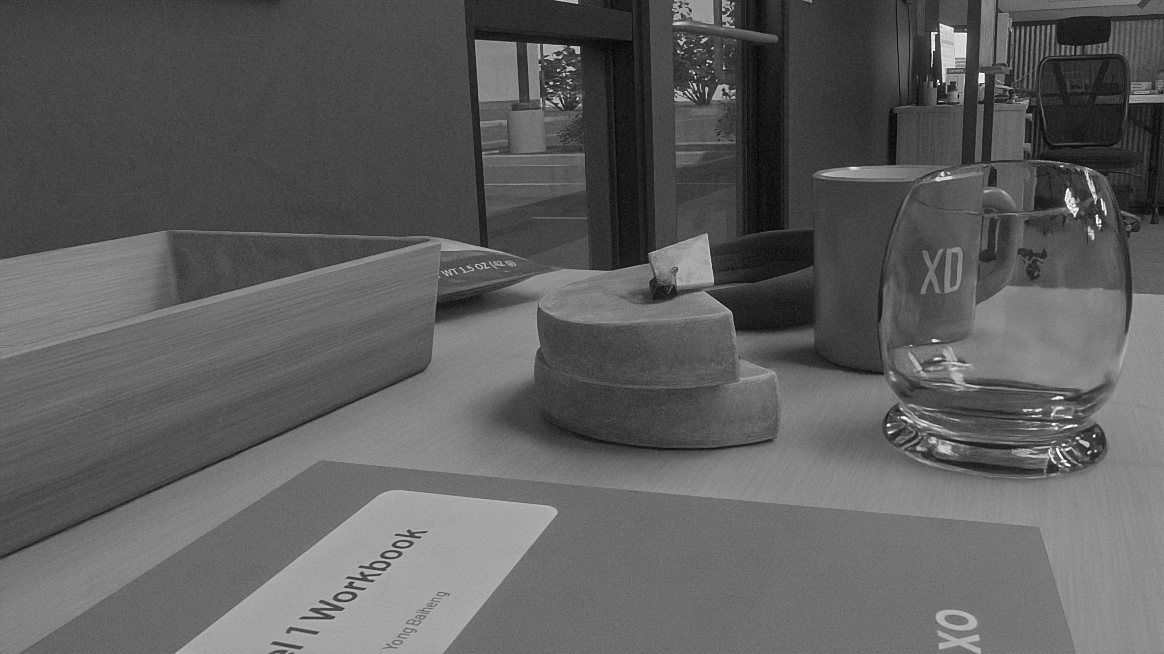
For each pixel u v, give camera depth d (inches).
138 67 29.79
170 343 13.66
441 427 16.29
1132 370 17.59
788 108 107.59
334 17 37.96
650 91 69.39
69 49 27.57
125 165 29.62
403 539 11.32
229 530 11.76
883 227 17.30
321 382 16.80
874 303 17.73
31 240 26.92
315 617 9.64
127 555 11.96
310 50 36.85
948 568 10.02
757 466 13.95
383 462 14.79
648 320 13.90
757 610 9.40
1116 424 14.89
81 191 28.27
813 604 9.46
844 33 134.68
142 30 29.82
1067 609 9.73
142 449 13.55
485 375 19.30
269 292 15.25
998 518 11.88
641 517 11.63
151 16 30.09
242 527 11.83
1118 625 9.39
